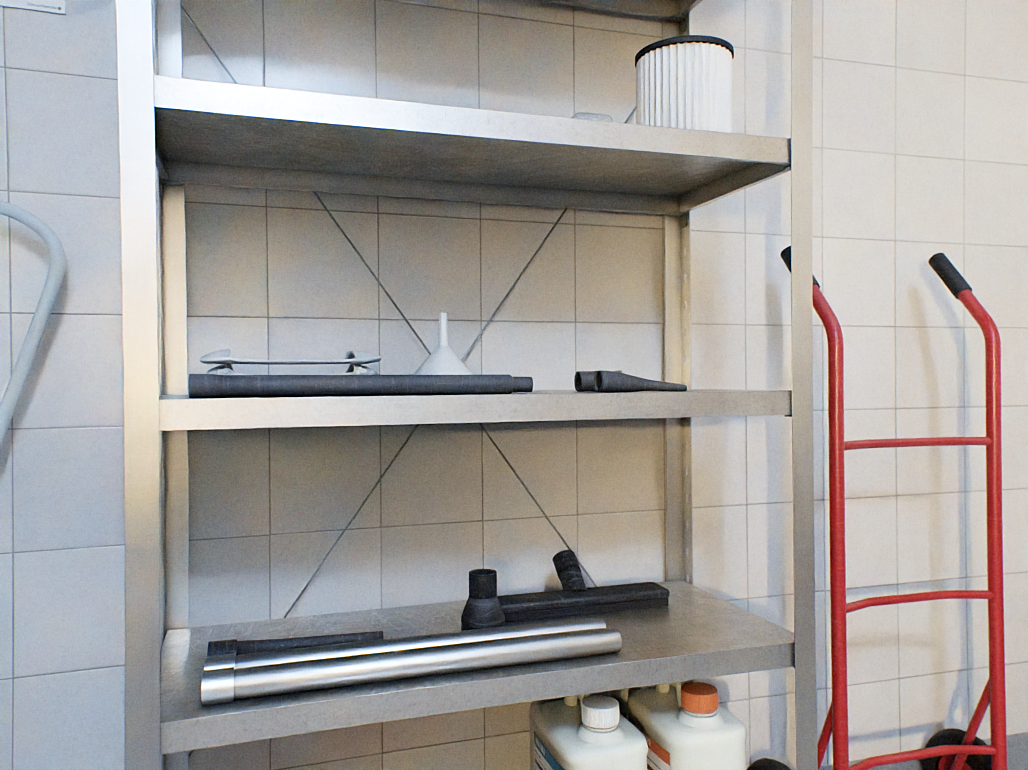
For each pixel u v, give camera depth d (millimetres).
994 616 1477
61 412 1226
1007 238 1789
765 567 1605
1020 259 1801
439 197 1370
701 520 1561
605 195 1464
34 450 1216
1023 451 1805
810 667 1161
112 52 1247
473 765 1423
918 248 1716
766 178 1243
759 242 1599
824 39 1643
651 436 1528
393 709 985
